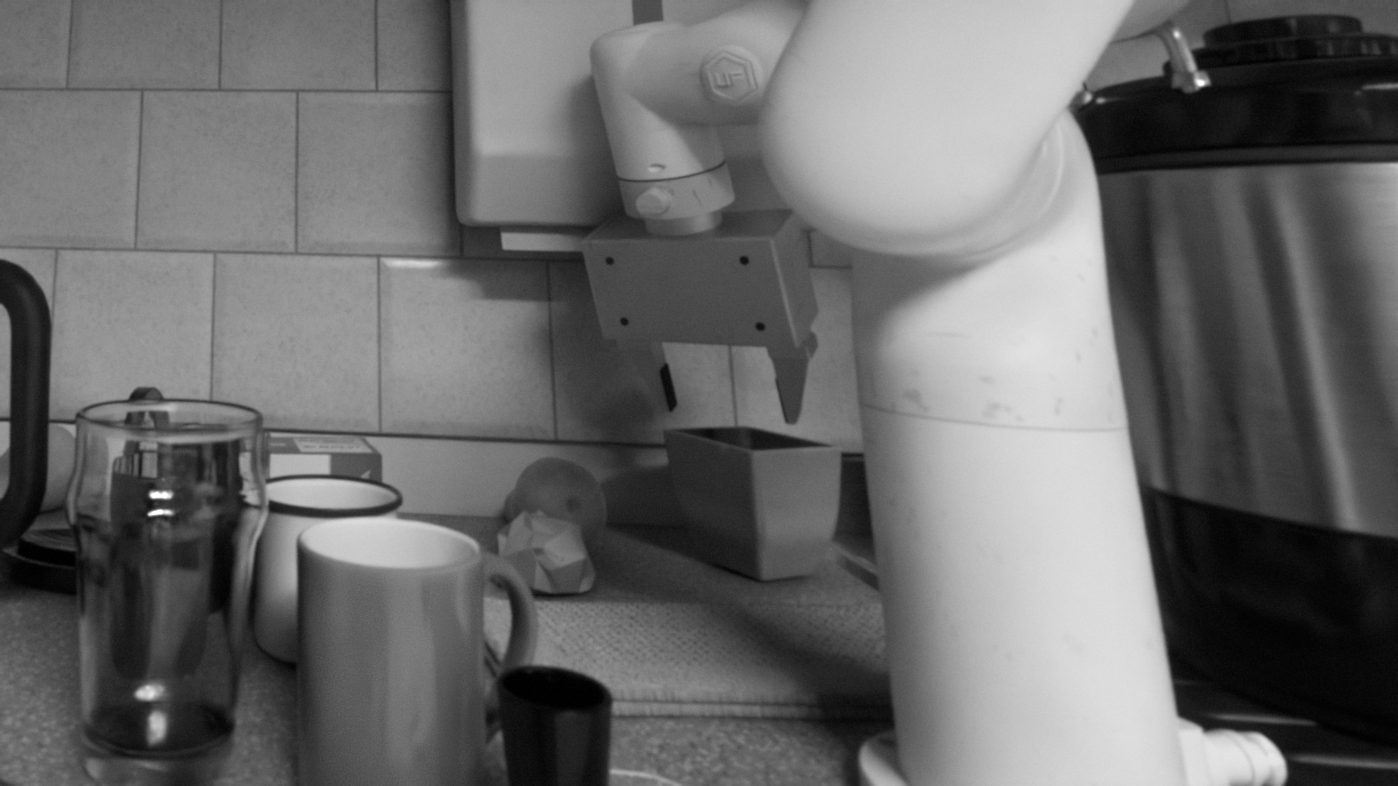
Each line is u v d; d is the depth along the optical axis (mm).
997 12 366
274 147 954
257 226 938
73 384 922
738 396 863
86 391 920
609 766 367
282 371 906
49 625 597
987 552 397
